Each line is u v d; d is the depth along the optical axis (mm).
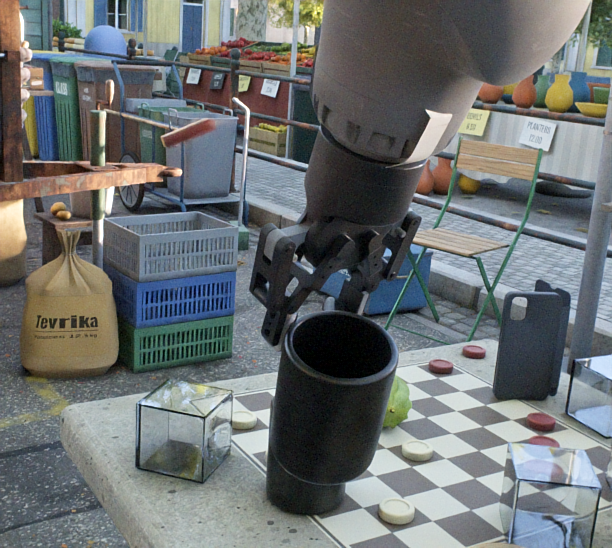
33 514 2172
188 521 833
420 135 524
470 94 523
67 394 2885
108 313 3005
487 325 3926
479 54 450
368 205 561
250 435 1019
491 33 437
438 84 501
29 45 8521
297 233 576
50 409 2765
